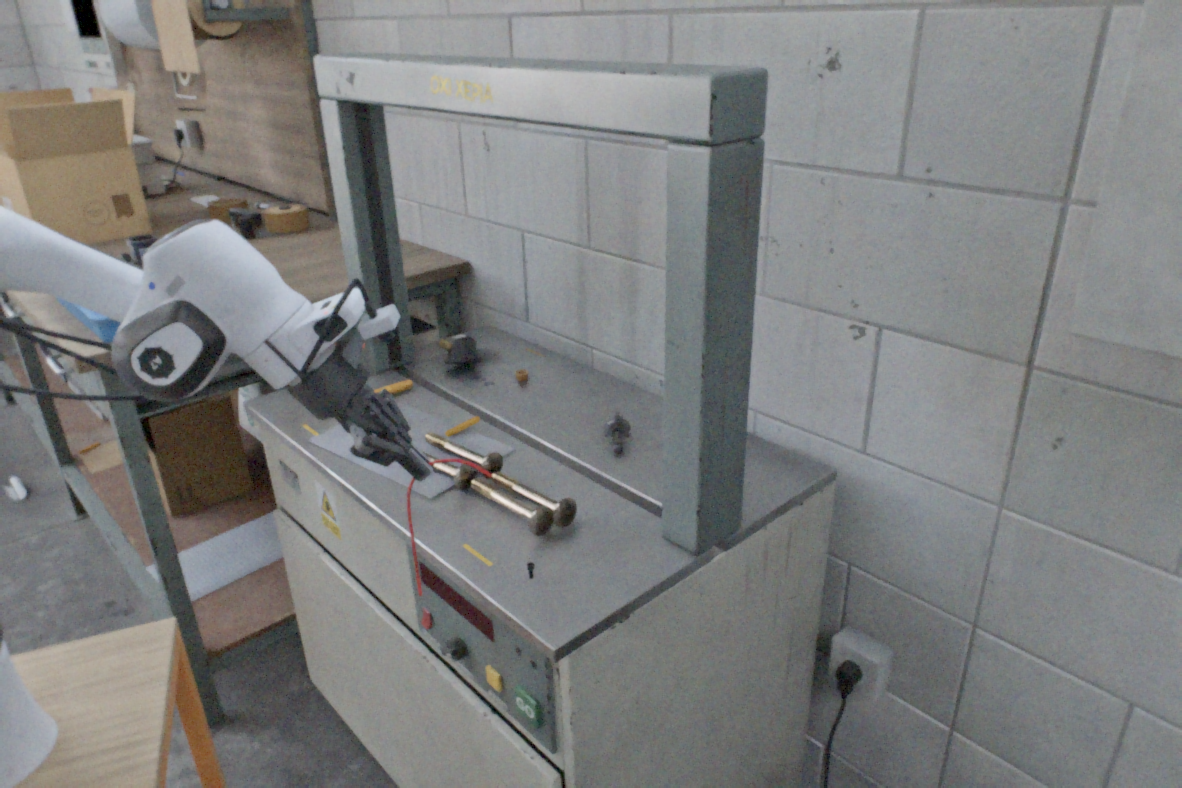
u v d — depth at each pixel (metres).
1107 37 0.840
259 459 2.505
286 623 1.853
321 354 0.843
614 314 1.541
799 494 1.162
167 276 0.778
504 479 1.180
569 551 1.051
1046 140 0.909
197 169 3.059
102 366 0.816
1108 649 1.030
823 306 1.192
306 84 2.088
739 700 1.229
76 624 2.123
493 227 1.749
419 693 1.264
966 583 1.154
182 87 2.772
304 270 1.816
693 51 1.226
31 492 2.727
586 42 1.383
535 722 0.990
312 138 2.155
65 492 2.722
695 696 1.134
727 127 0.825
